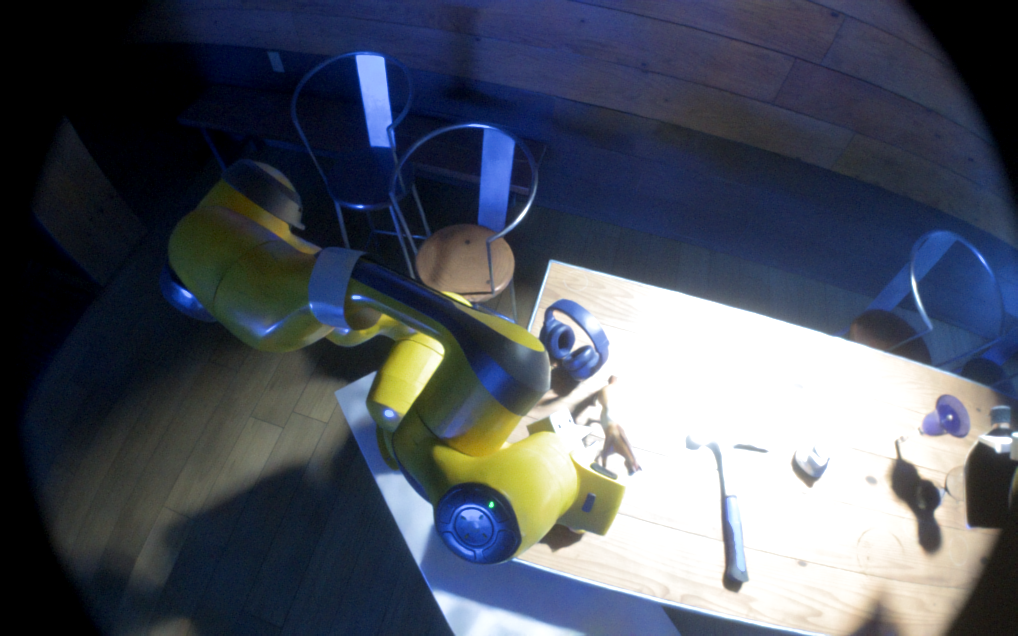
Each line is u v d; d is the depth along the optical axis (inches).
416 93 87.73
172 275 19.28
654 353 40.37
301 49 84.49
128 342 82.02
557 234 101.42
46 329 81.46
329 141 86.74
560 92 79.87
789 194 83.63
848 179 76.75
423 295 15.80
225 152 109.65
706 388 38.97
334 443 75.65
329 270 15.90
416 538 35.69
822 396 39.24
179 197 101.36
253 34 83.35
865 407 38.93
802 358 41.08
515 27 71.58
